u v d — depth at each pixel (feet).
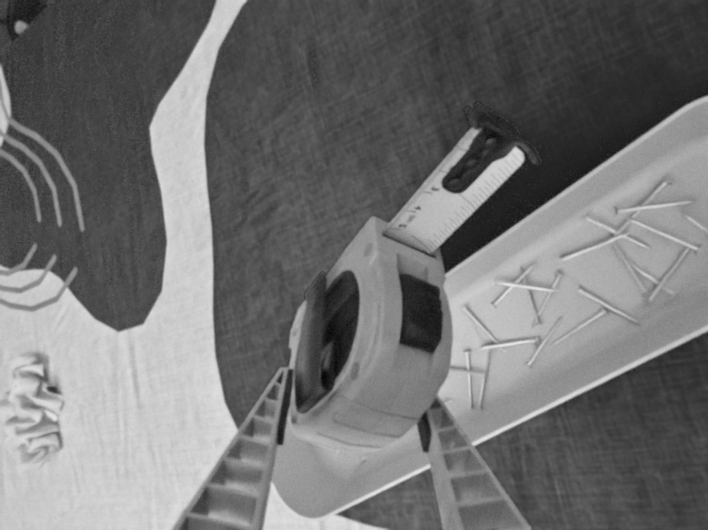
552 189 1.094
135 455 1.885
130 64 1.907
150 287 1.839
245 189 1.585
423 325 0.476
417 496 1.265
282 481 1.252
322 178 1.425
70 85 2.132
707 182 0.937
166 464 1.788
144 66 1.861
